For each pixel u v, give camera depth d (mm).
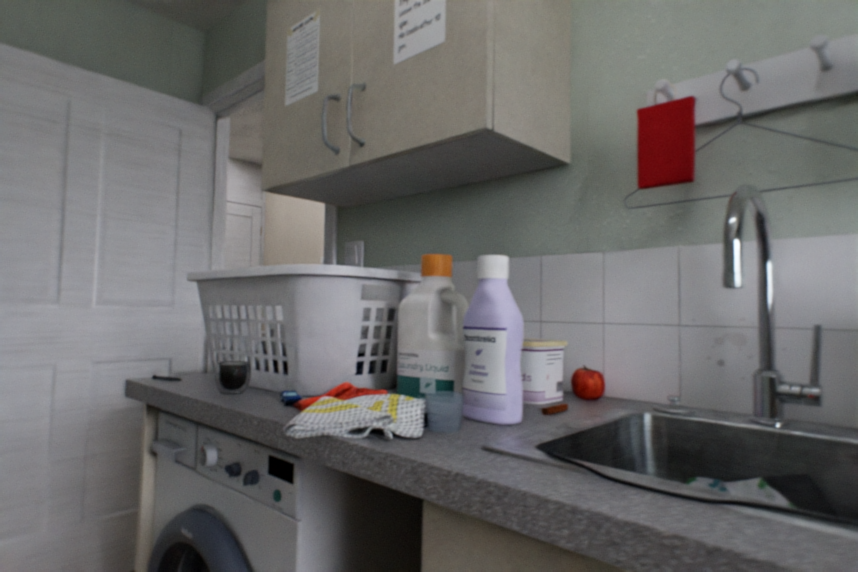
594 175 1145
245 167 4728
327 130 1303
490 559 572
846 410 832
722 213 971
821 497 714
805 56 881
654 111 979
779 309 898
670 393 1010
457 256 1397
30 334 1936
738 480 776
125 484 2160
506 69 1014
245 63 2256
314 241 4293
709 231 984
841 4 868
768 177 925
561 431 751
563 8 1179
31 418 1934
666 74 1053
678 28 1042
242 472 985
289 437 774
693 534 409
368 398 833
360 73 1226
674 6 1049
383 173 1294
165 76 2416
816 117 883
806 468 764
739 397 932
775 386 826
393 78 1147
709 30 1003
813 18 893
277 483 903
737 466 822
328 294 1003
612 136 1122
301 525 866
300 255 4420
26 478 1920
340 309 1018
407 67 1118
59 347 2001
